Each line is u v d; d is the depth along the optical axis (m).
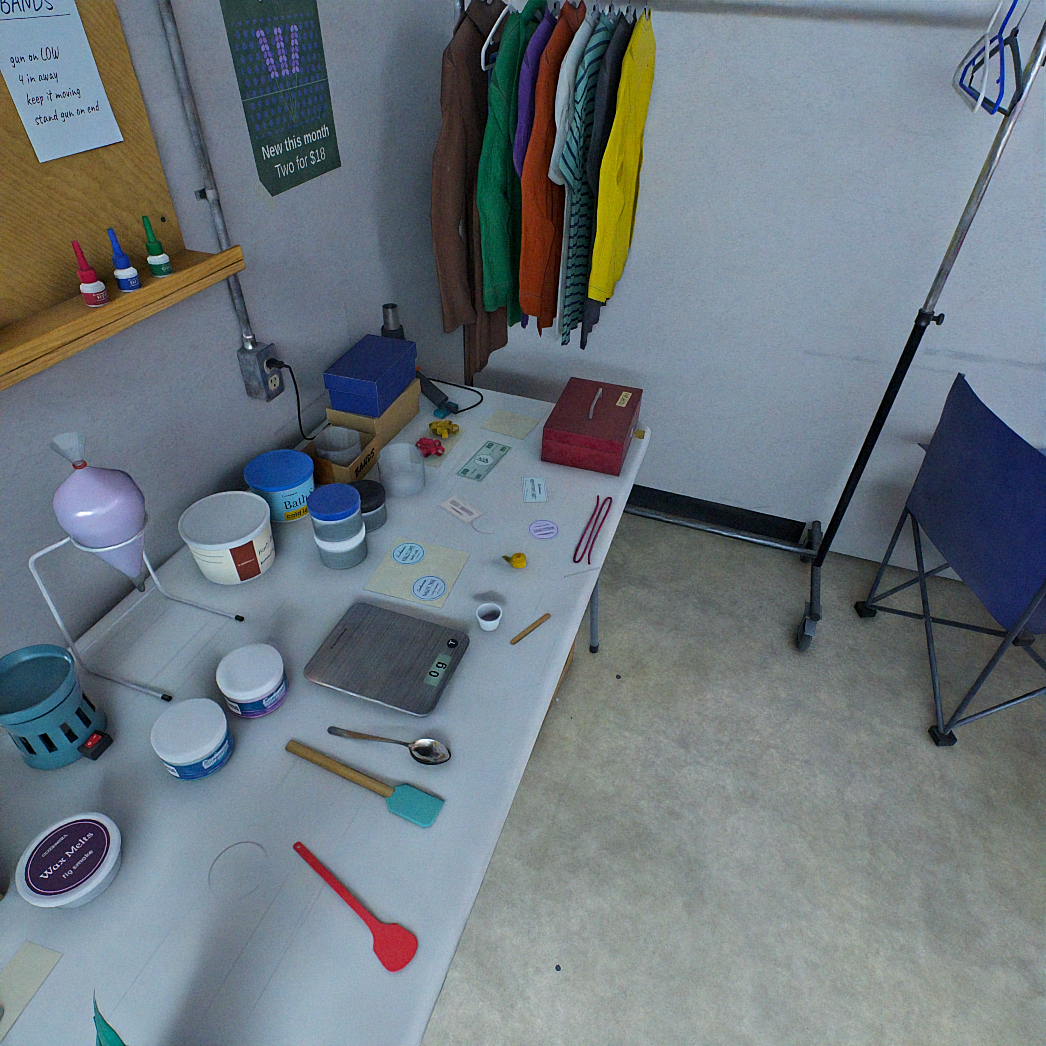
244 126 1.193
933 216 1.721
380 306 1.786
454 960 1.396
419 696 0.998
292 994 0.722
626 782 1.715
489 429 1.605
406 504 1.375
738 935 1.451
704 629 2.122
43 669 0.893
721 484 2.415
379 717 0.988
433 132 1.834
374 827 0.863
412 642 1.076
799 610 2.200
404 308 1.916
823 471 2.253
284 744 0.949
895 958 1.428
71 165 0.905
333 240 1.521
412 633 1.090
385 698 0.993
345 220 1.546
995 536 1.515
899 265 1.813
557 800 1.671
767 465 2.308
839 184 1.746
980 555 1.573
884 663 2.042
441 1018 1.319
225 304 1.251
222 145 1.156
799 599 2.239
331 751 0.944
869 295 1.882
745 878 1.543
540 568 1.244
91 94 0.907
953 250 1.492
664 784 1.714
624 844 1.593
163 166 1.055
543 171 1.498
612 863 1.558
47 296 0.917
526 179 1.448
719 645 2.074
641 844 1.595
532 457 1.522
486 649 1.093
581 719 1.853
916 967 1.416
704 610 2.185
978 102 1.181
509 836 1.598
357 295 1.668
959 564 1.663
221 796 0.888
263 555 1.187
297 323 1.468
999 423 1.502
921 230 1.748
